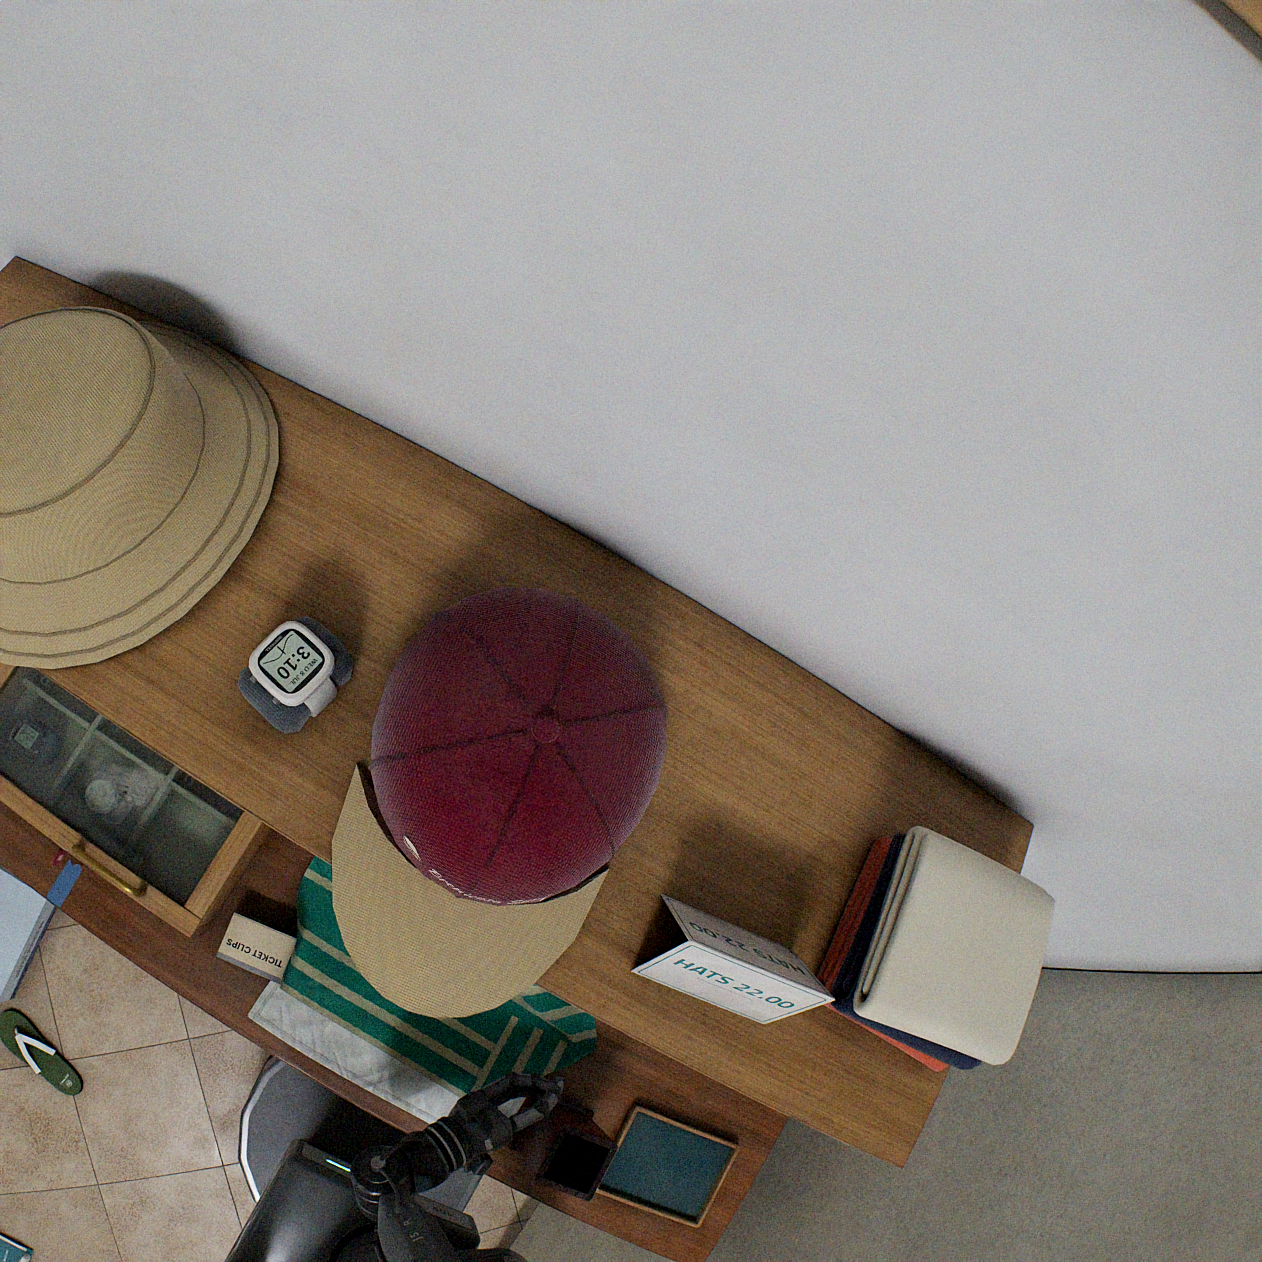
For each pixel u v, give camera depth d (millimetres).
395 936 411
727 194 235
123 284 533
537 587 491
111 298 558
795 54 174
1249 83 80
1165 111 108
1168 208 129
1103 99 120
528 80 237
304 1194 843
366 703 468
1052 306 185
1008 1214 483
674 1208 806
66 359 419
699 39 188
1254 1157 263
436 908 413
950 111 158
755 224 239
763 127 204
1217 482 179
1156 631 251
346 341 456
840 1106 395
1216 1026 376
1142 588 241
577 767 360
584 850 363
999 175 164
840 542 357
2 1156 1576
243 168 358
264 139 331
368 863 428
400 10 233
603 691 377
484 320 373
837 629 420
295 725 438
